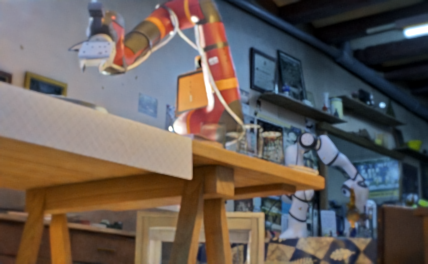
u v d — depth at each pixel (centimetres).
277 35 641.8
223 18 584.3
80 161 185.1
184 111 285.9
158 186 195.3
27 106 137.7
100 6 211.8
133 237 422.0
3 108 133.6
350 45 715.6
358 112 732.7
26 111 137.4
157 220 250.5
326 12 622.2
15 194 412.4
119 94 485.2
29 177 208.8
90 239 397.0
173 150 167.5
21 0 432.9
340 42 715.5
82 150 146.7
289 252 381.1
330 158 467.7
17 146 169.9
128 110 489.7
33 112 138.6
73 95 454.6
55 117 142.5
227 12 589.5
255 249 247.2
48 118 141.2
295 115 647.6
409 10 636.3
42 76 434.2
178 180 191.4
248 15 611.6
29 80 426.7
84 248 393.0
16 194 412.9
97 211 457.5
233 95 257.4
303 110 640.5
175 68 531.8
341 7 612.0
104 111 160.0
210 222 191.5
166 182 193.8
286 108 635.5
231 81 257.5
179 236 182.6
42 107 140.4
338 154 469.4
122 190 203.4
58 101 143.8
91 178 208.1
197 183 186.2
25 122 136.8
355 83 742.0
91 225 407.0
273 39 636.1
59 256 227.1
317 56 690.4
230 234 291.0
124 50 242.2
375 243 380.4
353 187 461.3
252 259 246.5
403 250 379.8
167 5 264.6
